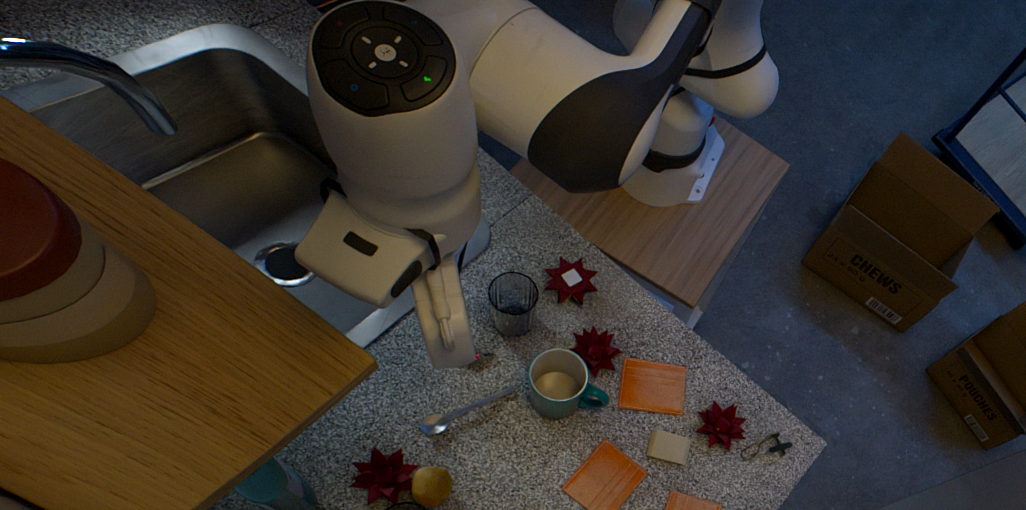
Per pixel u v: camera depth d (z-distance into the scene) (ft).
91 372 1.504
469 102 1.372
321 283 3.386
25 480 1.417
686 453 3.691
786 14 8.414
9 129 1.536
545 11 6.797
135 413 1.524
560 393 3.416
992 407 7.839
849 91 8.630
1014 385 8.669
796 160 7.989
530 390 3.174
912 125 9.026
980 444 8.358
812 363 7.500
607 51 7.066
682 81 3.283
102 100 2.755
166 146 3.068
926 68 9.413
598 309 3.632
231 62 3.031
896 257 7.047
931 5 9.786
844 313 7.845
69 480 1.448
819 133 8.244
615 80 1.555
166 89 2.912
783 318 7.447
